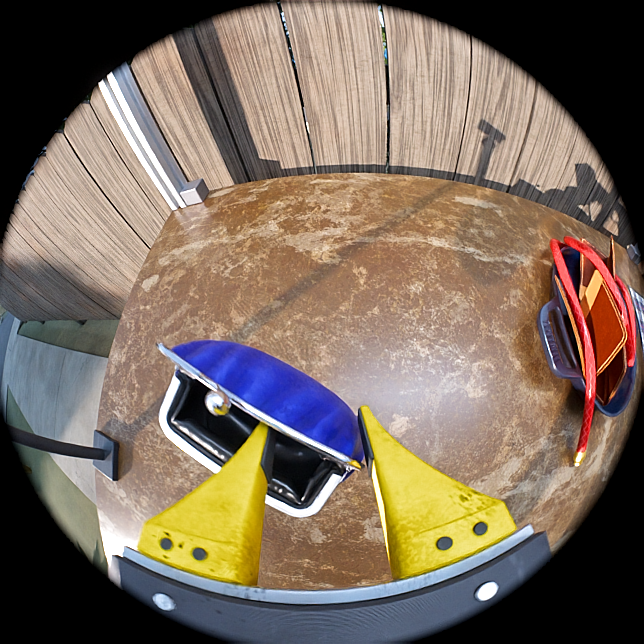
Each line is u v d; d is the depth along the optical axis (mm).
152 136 257
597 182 209
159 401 247
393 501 57
